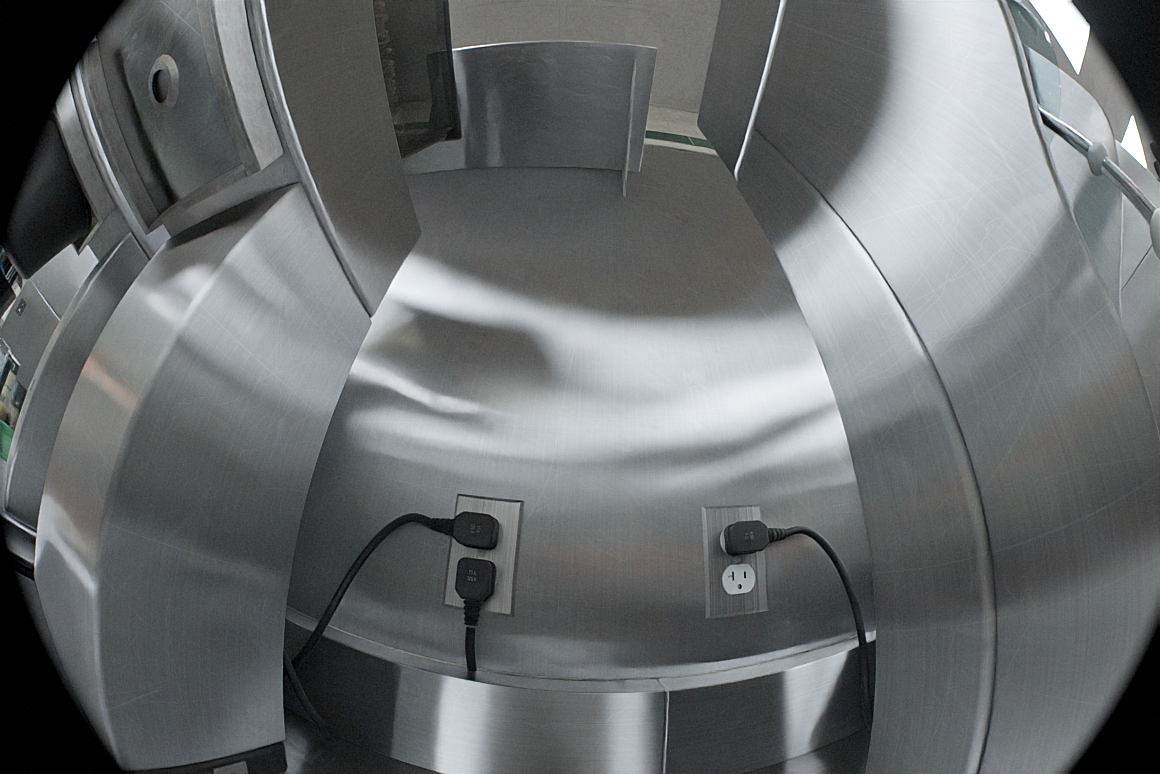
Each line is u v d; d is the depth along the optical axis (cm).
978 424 5.7
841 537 30.2
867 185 9.8
